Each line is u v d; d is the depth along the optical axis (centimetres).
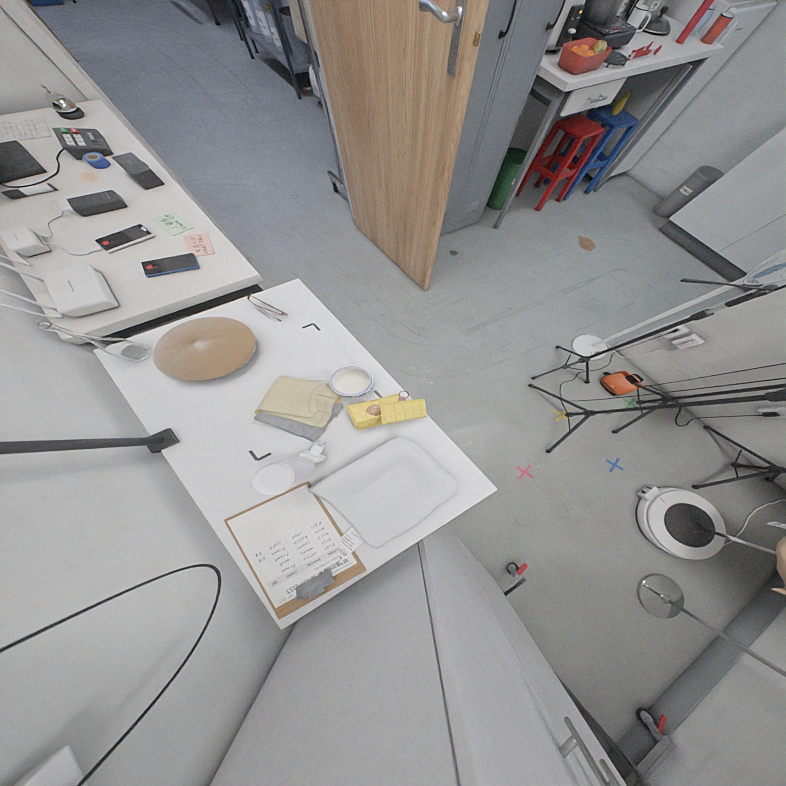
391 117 83.3
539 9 82.8
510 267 163.5
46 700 22.9
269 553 45.4
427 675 25.2
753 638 103.2
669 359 130.4
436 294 152.2
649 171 193.0
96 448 38.8
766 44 130.5
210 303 64.2
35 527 30.2
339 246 157.4
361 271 152.9
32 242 54.7
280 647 43.3
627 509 122.4
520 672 41.2
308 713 27.9
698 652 106.6
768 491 131.0
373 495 49.2
